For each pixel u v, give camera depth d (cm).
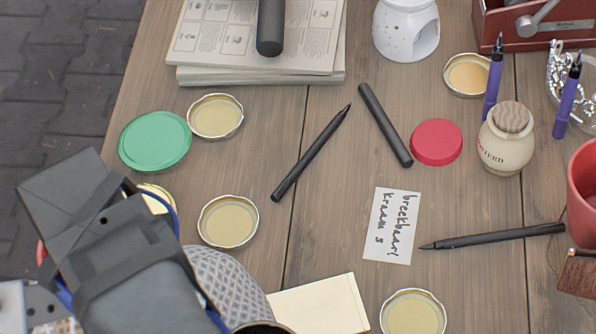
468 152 98.9
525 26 101.2
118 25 239.7
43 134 217.8
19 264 194.8
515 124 90.5
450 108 102.9
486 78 105.5
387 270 90.0
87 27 239.4
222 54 103.8
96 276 47.9
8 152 213.8
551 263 90.1
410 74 106.2
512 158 92.5
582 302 87.4
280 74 103.4
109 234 51.9
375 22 105.6
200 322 43.5
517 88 104.6
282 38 100.3
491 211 94.1
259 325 74.6
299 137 100.7
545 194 95.3
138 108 103.8
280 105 103.7
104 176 58.0
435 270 89.9
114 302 46.2
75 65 230.9
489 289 88.5
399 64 107.2
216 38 105.4
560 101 95.4
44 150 214.0
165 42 110.3
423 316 86.7
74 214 57.0
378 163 98.2
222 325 50.9
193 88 105.5
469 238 90.9
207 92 105.1
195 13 108.0
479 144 94.3
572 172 86.5
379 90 104.8
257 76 103.4
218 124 102.0
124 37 236.9
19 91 225.8
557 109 102.3
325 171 97.7
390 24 103.5
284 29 102.7
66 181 57.3
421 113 102.5
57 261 54.7
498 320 86.4
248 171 97.9
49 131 217.6
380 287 88.8
